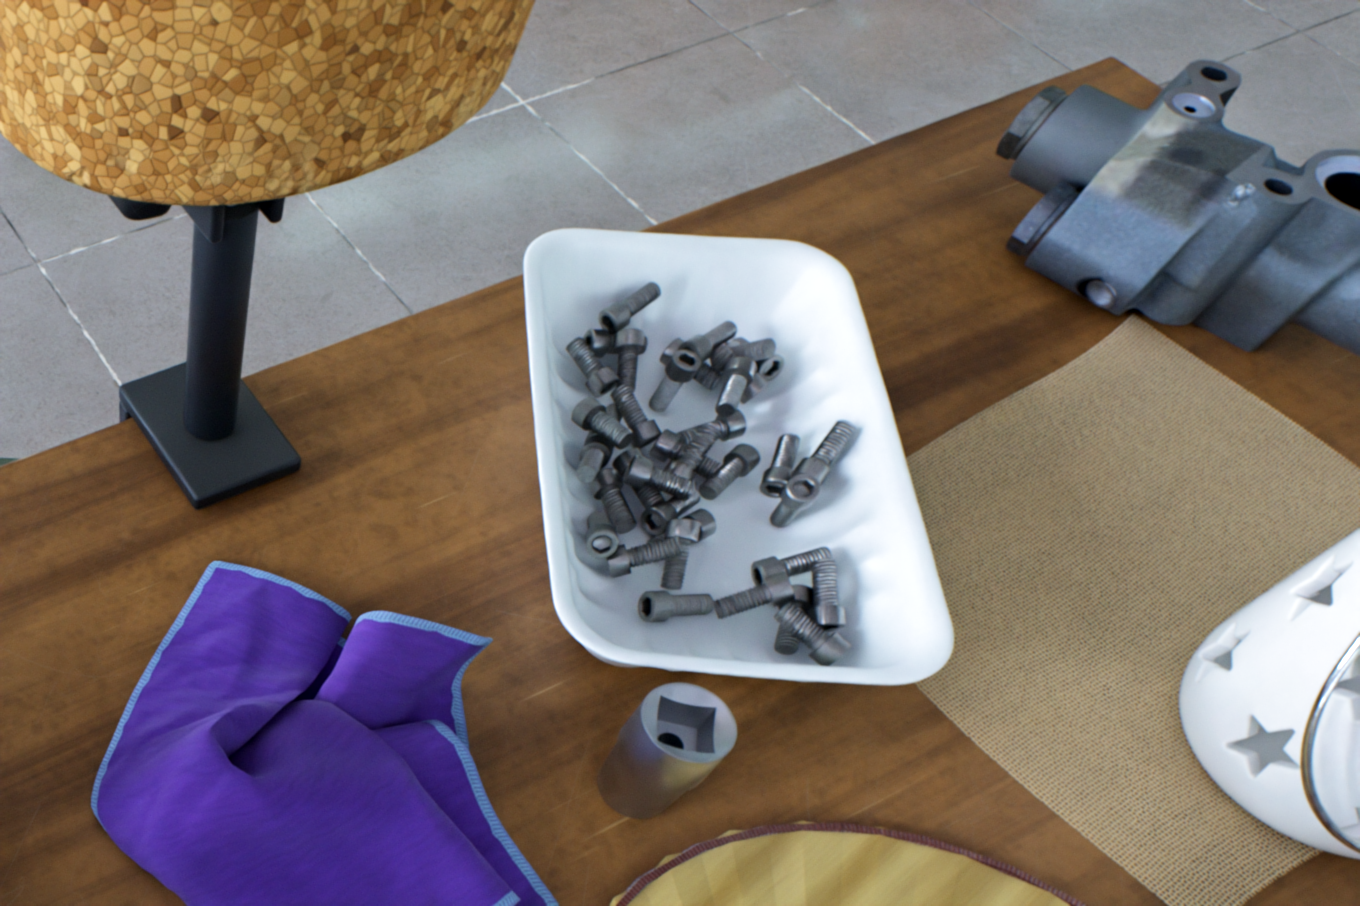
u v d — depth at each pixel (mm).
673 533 428
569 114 1793
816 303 475
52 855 390
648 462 441
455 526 458
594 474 443
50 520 460
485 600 441
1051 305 517
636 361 479
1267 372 497
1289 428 481
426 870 375
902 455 423
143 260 1635
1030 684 421
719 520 453
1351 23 1905
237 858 369
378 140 301
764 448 470
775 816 397
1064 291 522
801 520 446
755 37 1890
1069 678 423
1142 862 388
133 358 1542
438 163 1737
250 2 256
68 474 471
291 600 431
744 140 1761
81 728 414
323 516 460
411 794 377
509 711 417
